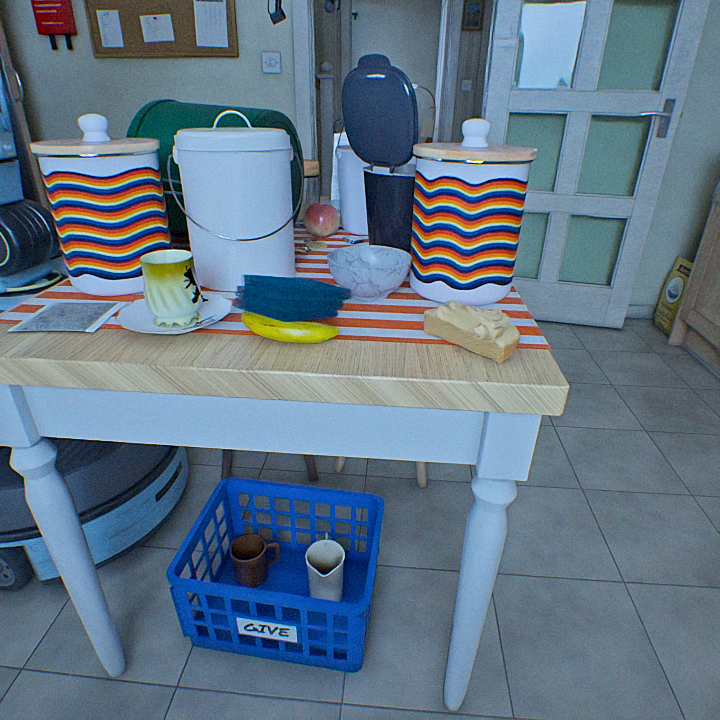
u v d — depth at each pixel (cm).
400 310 73.2
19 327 64.8
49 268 110.9
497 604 112.7
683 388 201.6
